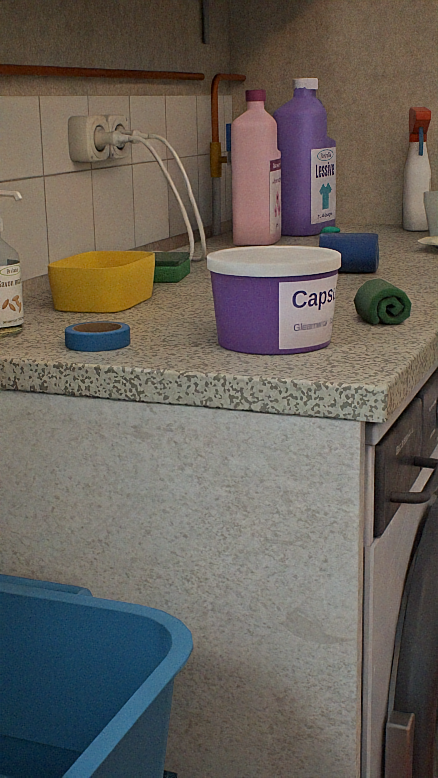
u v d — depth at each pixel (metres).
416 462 1.196
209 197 2.205
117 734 0.828
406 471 1.161
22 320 1.216
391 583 1.150
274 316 1.075
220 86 2.227
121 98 1.807
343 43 2.171
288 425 1.011
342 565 1.027
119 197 1.828
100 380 1.069
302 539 1.036
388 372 1.013
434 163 2.164
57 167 1.628
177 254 1.603
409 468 1.176
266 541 1.051
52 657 1.067
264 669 1.088
